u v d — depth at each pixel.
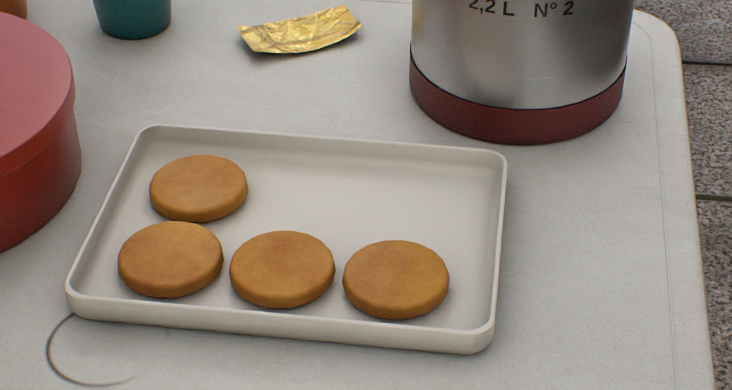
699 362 0.688
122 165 0.795
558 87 0.817
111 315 0.705
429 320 0.709
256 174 0.815
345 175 0.814
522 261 0.753
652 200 0.798
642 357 0.691
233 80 0.908
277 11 0.984
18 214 0.754
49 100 0.765
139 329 0.708
